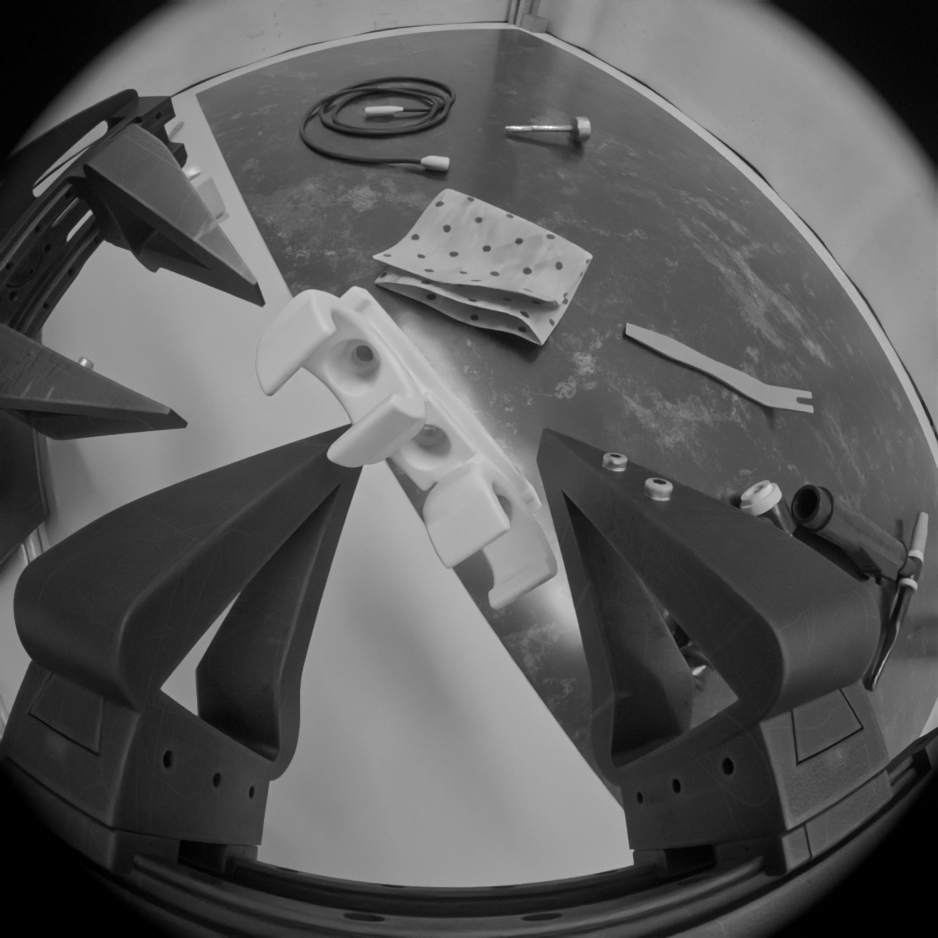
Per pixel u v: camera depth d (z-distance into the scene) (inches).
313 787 6.68
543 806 7.09
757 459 9.97
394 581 8.15
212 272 3.35
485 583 8.31
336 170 11.12
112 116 2.64
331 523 3.07
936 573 10.26
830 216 13.49
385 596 8.05
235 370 8.92
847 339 12.54
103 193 2.66
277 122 11.92
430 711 7.51
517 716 7.66
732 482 9.65
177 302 9.24
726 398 10.35
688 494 2.26
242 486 2.03
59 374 2.22
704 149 15.11
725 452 9.86
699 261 11.87
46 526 7.11
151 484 7.93
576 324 10.27
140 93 11.21
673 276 11.39
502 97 13.76
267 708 2.13
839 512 8.04
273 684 2.15
